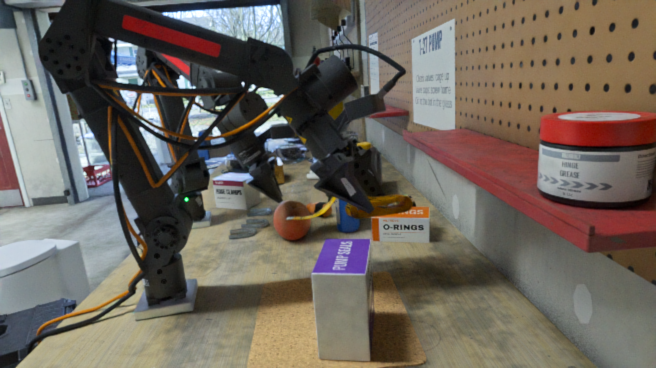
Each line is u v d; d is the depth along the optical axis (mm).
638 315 384
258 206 1111
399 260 729
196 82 802
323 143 581
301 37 4599
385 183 1247
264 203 1134
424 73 923
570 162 286
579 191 286
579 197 287
